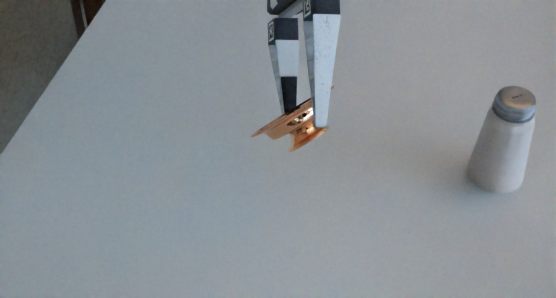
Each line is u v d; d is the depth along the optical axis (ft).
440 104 2.979
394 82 3.068
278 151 2.783
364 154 2.779
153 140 2.813
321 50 2.194
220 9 3.405
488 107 2.971
